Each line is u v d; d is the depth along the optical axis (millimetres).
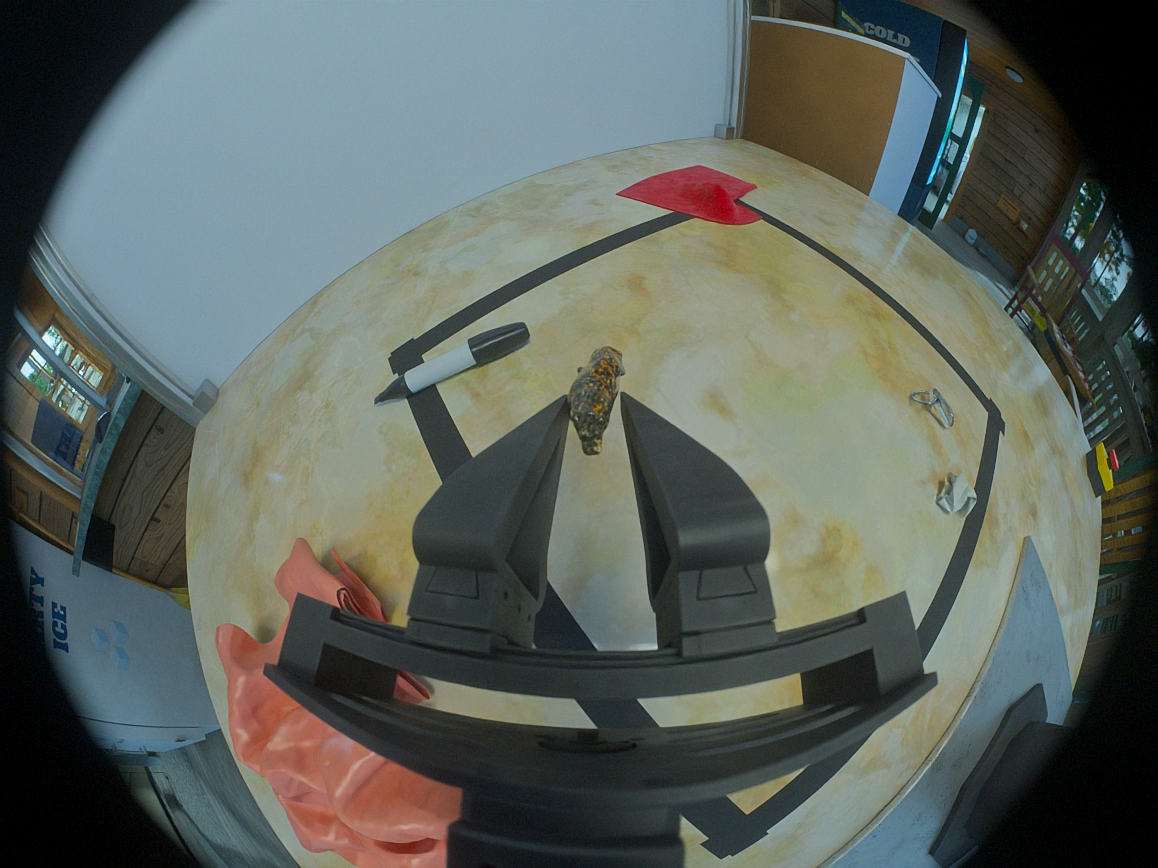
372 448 235
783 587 157
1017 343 204
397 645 51
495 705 143
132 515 385
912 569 139
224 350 316
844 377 217
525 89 331
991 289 1329
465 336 279
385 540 198
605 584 174
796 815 74
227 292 271
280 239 289
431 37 192
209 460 265
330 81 169
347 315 336
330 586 134
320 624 53
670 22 280
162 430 440
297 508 216
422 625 54
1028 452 136
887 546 152
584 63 325
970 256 1601
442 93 277
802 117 473
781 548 168
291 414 270
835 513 171
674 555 60
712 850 73
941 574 129
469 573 62
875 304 254
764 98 515
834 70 288
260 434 266
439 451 226
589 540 187
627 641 157
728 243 312
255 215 236
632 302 275
